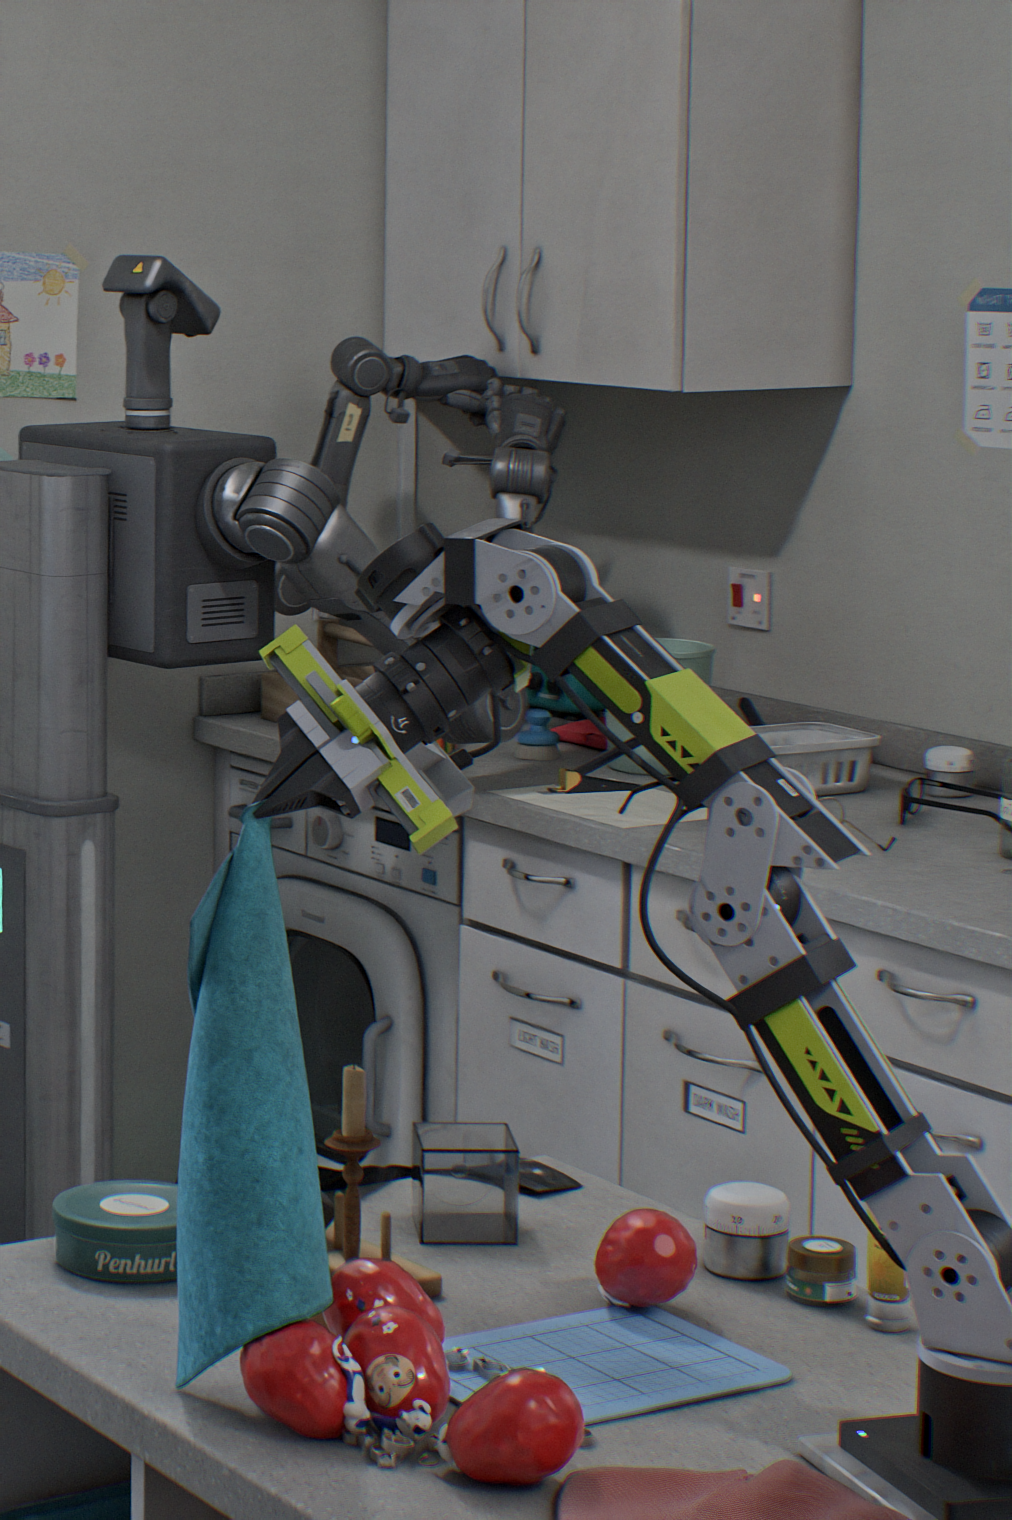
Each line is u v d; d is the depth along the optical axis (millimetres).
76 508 4379
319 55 5244
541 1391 2150
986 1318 2116
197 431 4529
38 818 4414
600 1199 2779
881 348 4793
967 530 4664
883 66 4757
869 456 4828
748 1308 2512
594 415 5380
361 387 4942
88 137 5072
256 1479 2186
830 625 4921
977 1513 2079
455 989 4750
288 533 4298
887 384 4787
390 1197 2785
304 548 4314
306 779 2288
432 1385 2242
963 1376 2115
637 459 5291
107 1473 2690
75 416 5113
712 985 4225
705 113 4674
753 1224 2566
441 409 5422
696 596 5184
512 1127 4618
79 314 5097
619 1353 2405
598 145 4813
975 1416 2114
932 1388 2136
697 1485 2142
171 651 4387
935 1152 2184
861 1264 4012
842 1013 2210
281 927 2317
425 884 4793
